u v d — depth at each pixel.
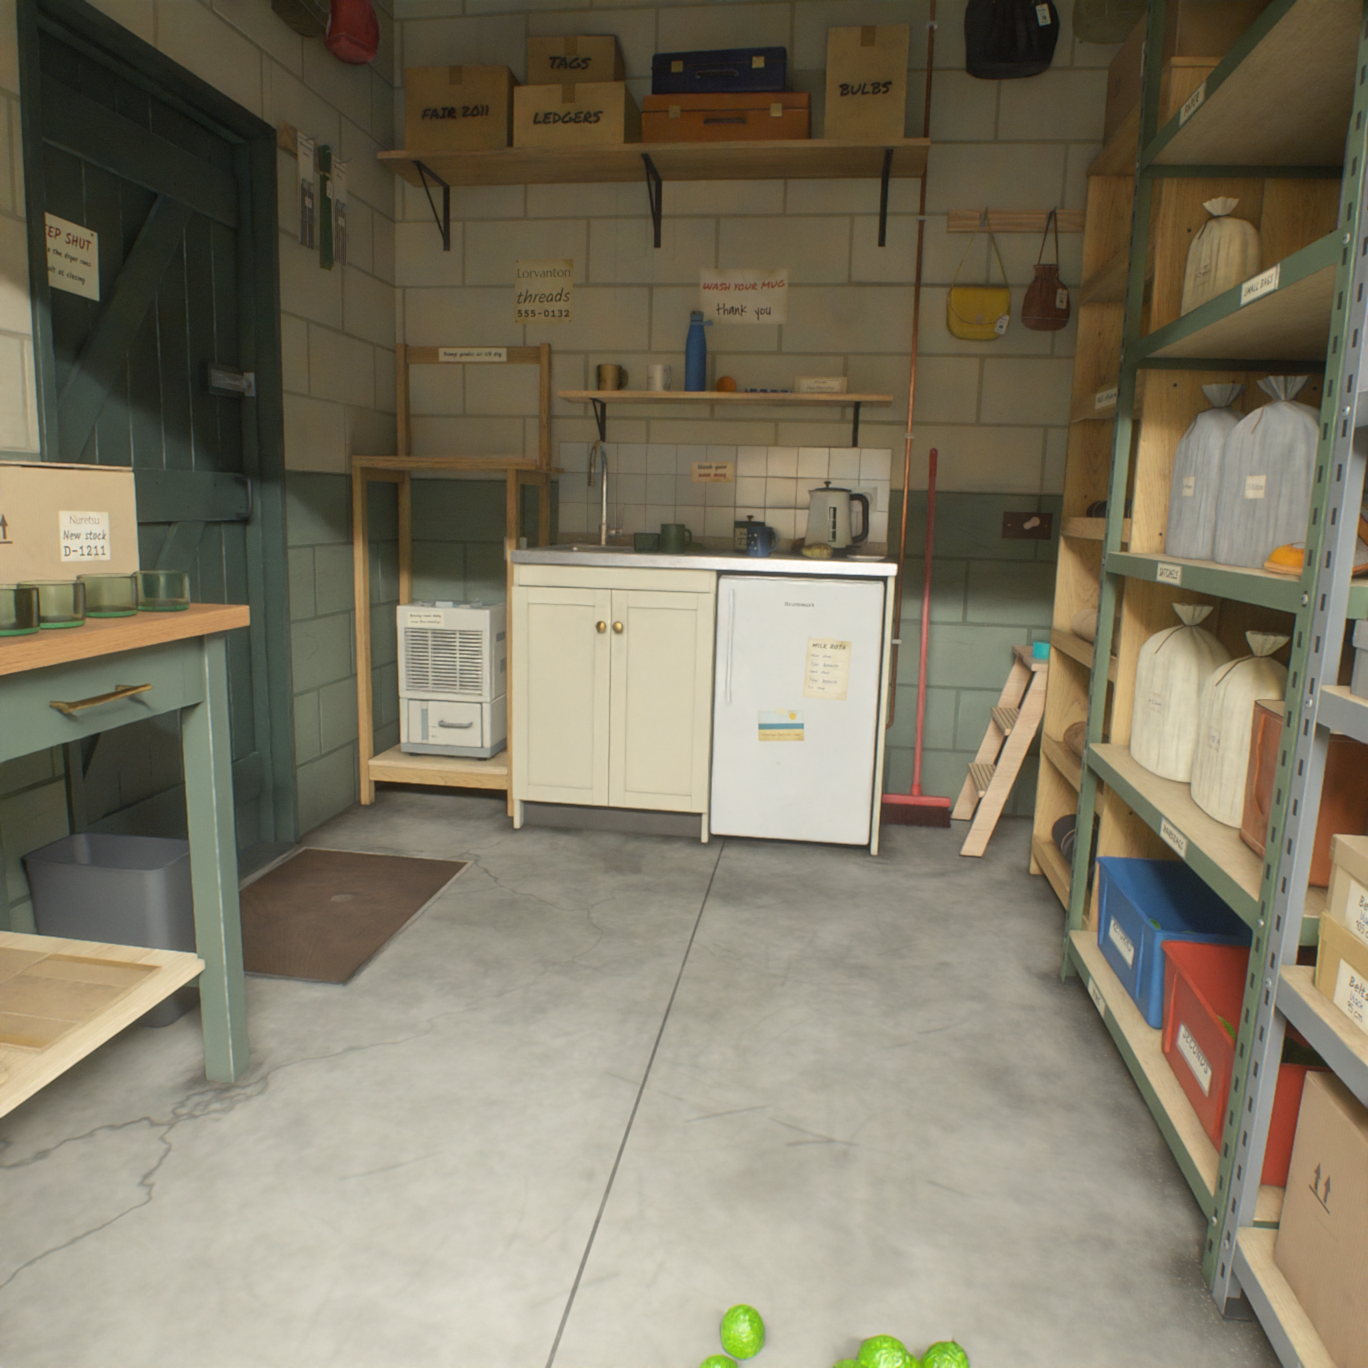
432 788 3.676
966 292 3.167
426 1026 2.004
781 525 3.476
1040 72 3.058
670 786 3.145
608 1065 1.885
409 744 3.475
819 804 3.060
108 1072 1.796
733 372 3.426
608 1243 1.421
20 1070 1.381
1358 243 1.099
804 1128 1.706
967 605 3.439
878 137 2.972
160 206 2.397
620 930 2.493
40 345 1.949
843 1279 1.363
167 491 2.493
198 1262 1.351
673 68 3.032
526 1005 2.103
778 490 3.457
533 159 3.163
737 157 3.098
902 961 2.360
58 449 2.014
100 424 2.272
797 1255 1.407
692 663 3.069
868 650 2.960
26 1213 1.427
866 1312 1.306
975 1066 1.912
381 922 2.483
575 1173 1.572
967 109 3.178
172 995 1.961
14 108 1.854
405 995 2.128
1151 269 2.302
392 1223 1.445
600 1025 2.031
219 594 2.769
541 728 3.176
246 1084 1.779
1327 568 1.145
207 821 1.697
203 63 2.403
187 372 2.572
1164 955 1.790
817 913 2.632
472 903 2.632
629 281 3.425
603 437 3.520
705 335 3.419
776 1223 1.471
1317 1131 1.160
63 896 1.917
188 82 2.334
